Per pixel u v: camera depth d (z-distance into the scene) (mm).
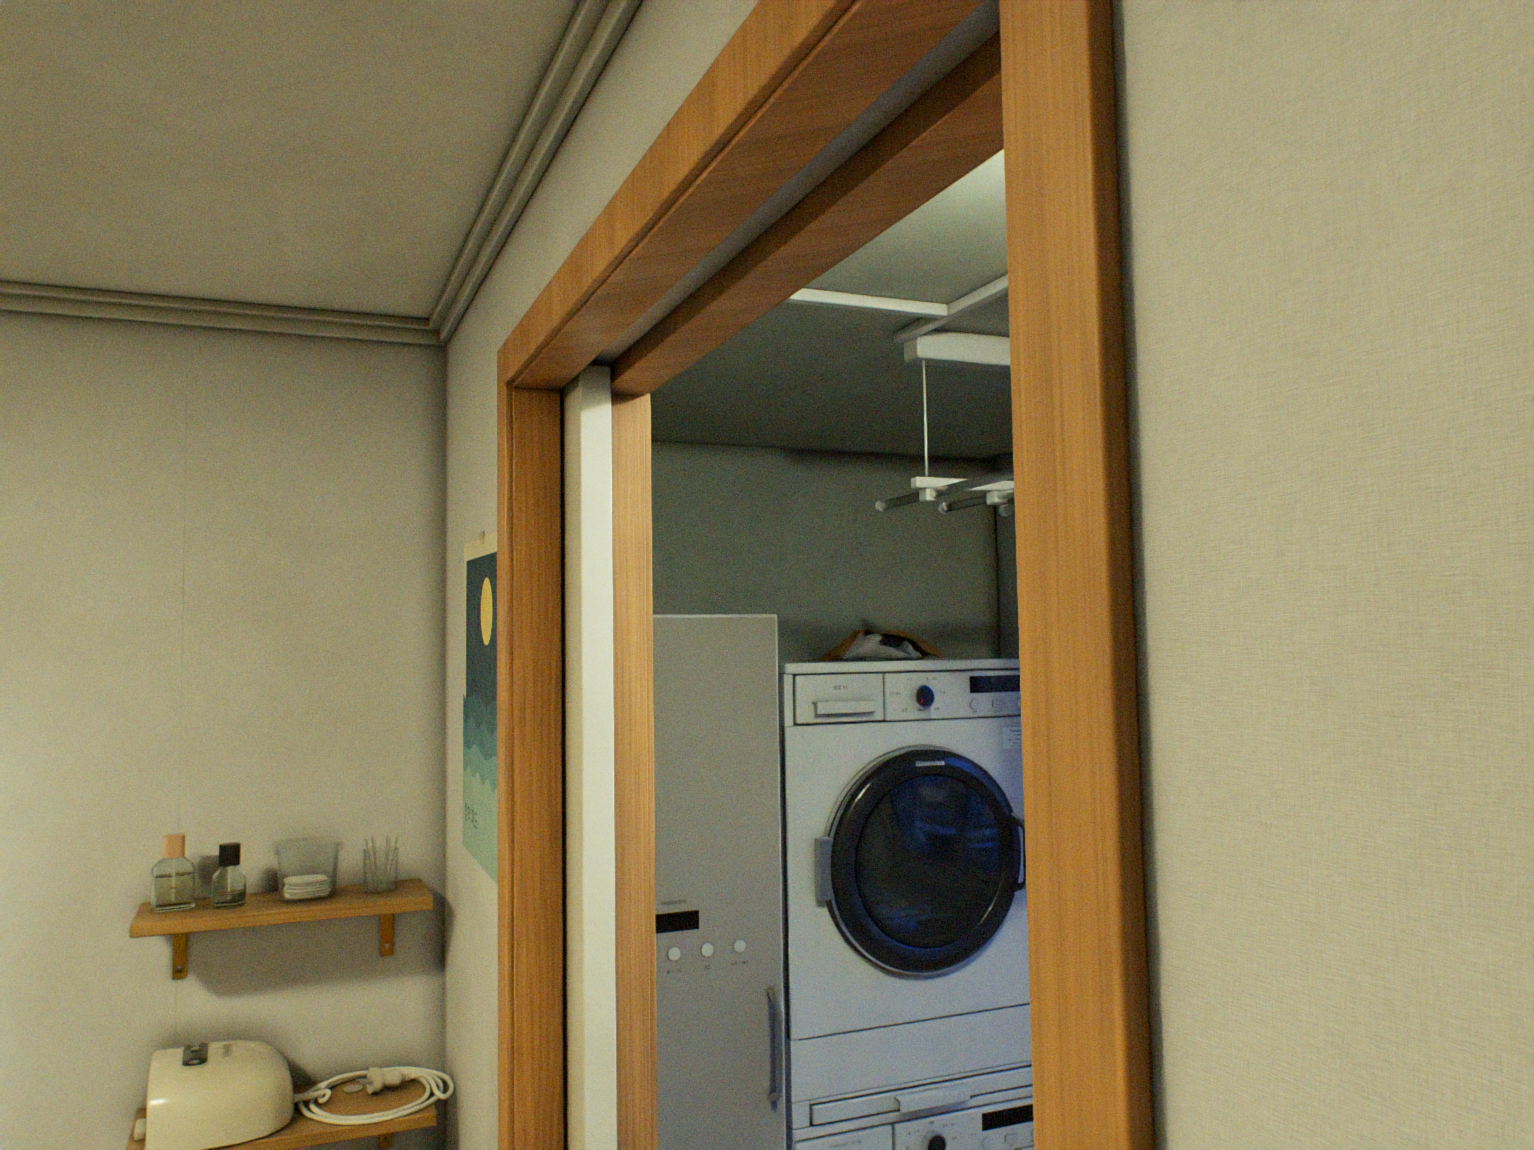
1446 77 277
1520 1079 258
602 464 1297
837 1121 2328
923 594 3212
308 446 1784
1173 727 358
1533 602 257
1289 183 320
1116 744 367
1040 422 404
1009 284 422
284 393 1776
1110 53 385
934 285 1708
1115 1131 364
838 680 2387
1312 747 310
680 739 2224
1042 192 404
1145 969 366
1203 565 347
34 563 1636
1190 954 351
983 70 636
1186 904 352
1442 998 275
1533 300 257
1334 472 305
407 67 1049
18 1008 1593
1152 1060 365
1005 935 2501
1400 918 286
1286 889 318
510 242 1372
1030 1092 2496
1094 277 378
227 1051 1591
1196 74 352
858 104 654
